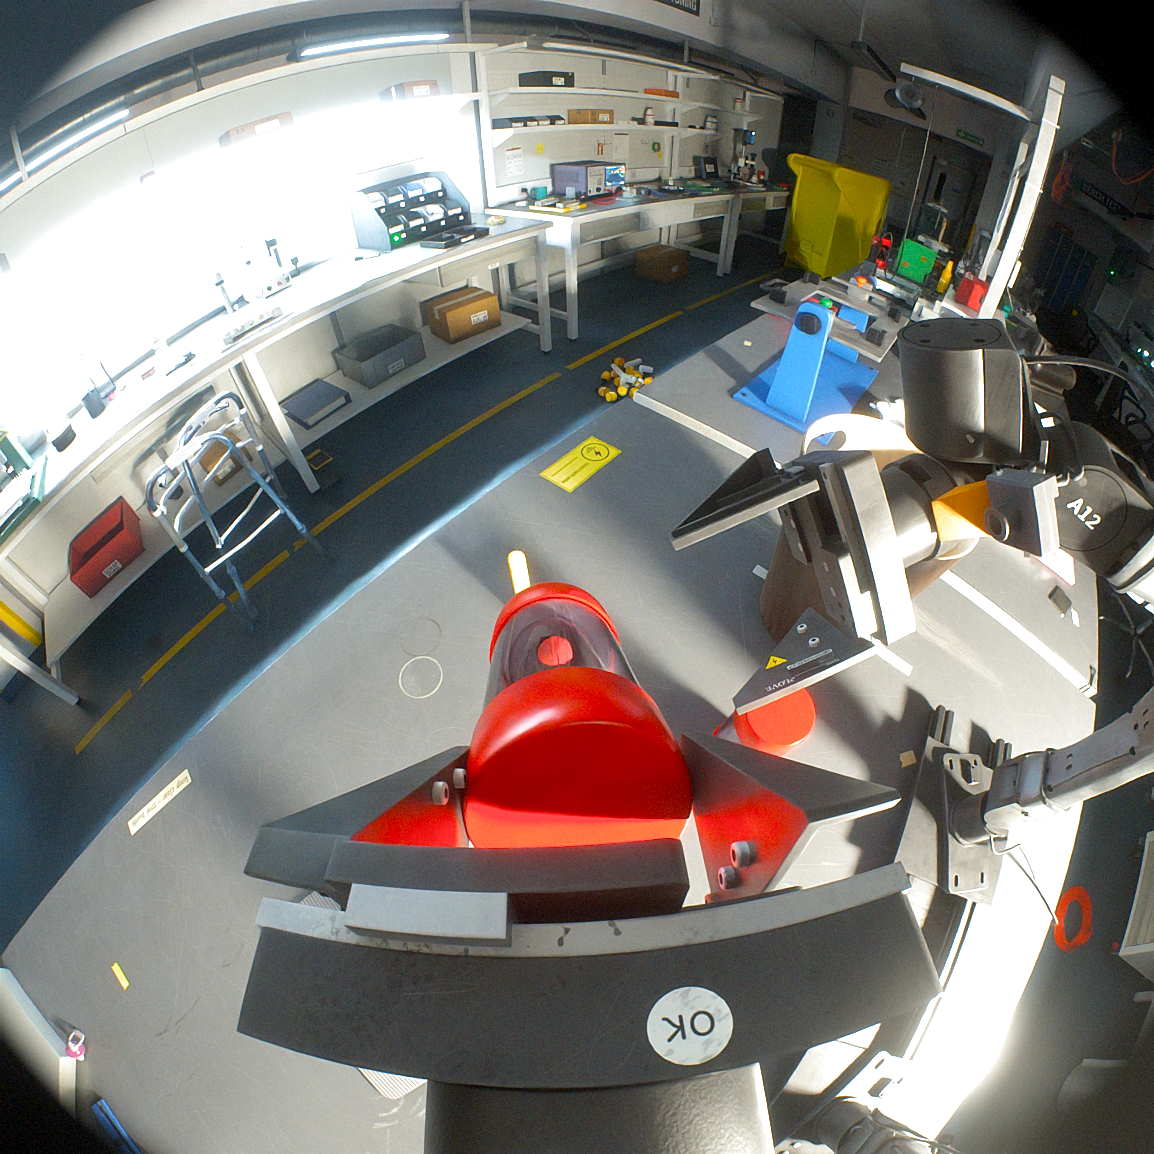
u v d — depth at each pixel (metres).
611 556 0.734
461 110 1.835
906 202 6.605
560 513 0.788
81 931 0.335
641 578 0.709
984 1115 0.462
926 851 0.422
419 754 0.557
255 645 1.596
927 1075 0.265
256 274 1.685
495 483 2.061
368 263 1.776
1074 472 0.145
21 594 1.384
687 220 2.866
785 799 0.072
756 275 3.835
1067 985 0.664
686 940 0.051
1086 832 0.998
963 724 0.545
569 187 2.488
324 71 1.169
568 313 2.692
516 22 3.101
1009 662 0.596
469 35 1.465
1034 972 0.754
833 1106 0.247
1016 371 0.140
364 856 0.058
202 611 1.688
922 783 0.473
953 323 0.174
